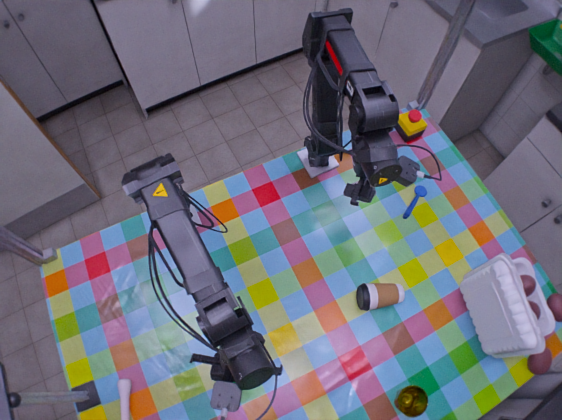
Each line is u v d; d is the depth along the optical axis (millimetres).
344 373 796
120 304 859
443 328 839
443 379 786
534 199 1400
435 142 1079
